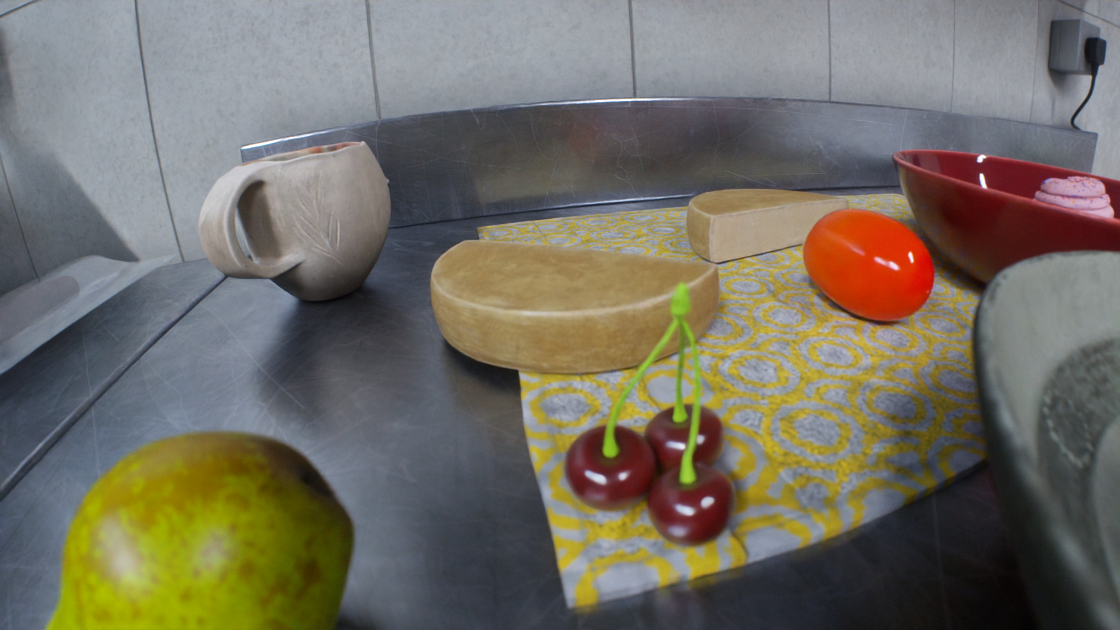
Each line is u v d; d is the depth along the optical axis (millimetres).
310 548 69
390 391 188
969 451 113
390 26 399
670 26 433
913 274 165
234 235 213
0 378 199
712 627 88
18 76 327
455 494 135
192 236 437
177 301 305
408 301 273
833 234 198
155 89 374
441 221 440
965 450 114
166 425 165
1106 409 72
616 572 102
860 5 442
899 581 86
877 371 162
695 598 96
